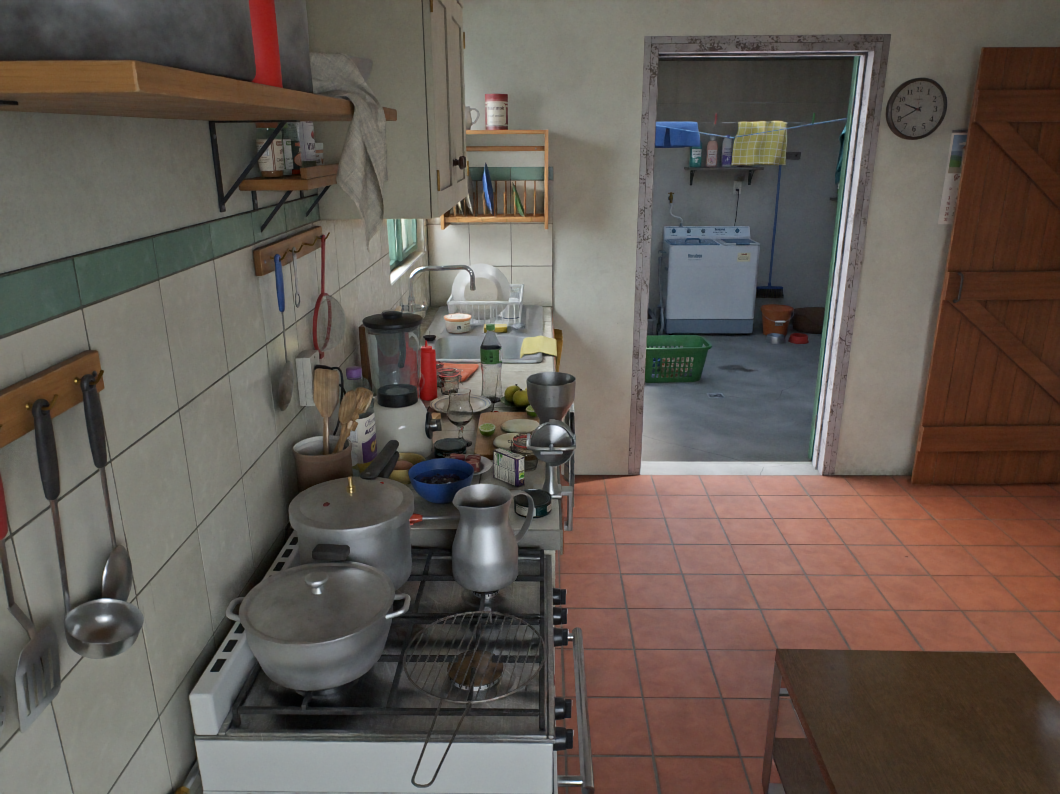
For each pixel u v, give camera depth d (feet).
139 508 3.562
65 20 1.847
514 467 6.137
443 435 7.262
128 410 3.465
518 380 8.892
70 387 2.952
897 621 9.504
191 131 4.150
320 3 5.917
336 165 5.430
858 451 13.453
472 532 4.808
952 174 11.972
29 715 2.684
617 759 7.425
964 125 11.763
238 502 4.720
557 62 11.594
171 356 3.869
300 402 5.893
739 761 7.392
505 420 7.482
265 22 2.789
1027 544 11.268
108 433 3.306
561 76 11.653
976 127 11.320
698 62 22.249
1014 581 10.339
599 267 12.539
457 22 7.804
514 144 11.971
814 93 22.450
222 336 4.483
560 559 10.943
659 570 10.651
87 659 3.156
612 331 12.867
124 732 3.436
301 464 5.483
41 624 2.865
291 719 4.016
